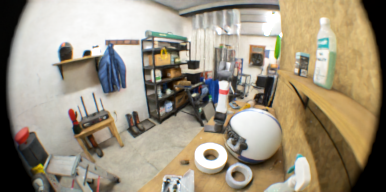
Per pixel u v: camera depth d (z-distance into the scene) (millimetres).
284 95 688
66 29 648
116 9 1244
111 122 1246
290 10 470
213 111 2478
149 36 1706
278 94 883
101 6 999
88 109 1182
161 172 386
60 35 591
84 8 771
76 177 254
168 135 1831
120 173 937
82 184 269
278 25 2618
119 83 1597
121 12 1343
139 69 1978
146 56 2061
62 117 765
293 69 539
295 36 473
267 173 333
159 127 2043
